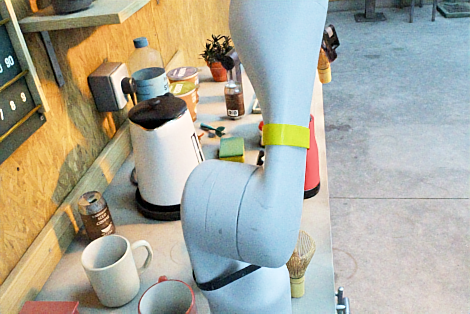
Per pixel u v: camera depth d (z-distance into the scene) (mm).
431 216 2044
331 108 3110
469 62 3491
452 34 4089
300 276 657
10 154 703
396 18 4722
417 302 1655
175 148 827
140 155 844
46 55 830
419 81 3303
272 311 432
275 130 361
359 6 5191
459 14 4474
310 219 835
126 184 1022
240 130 1178
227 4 2636
